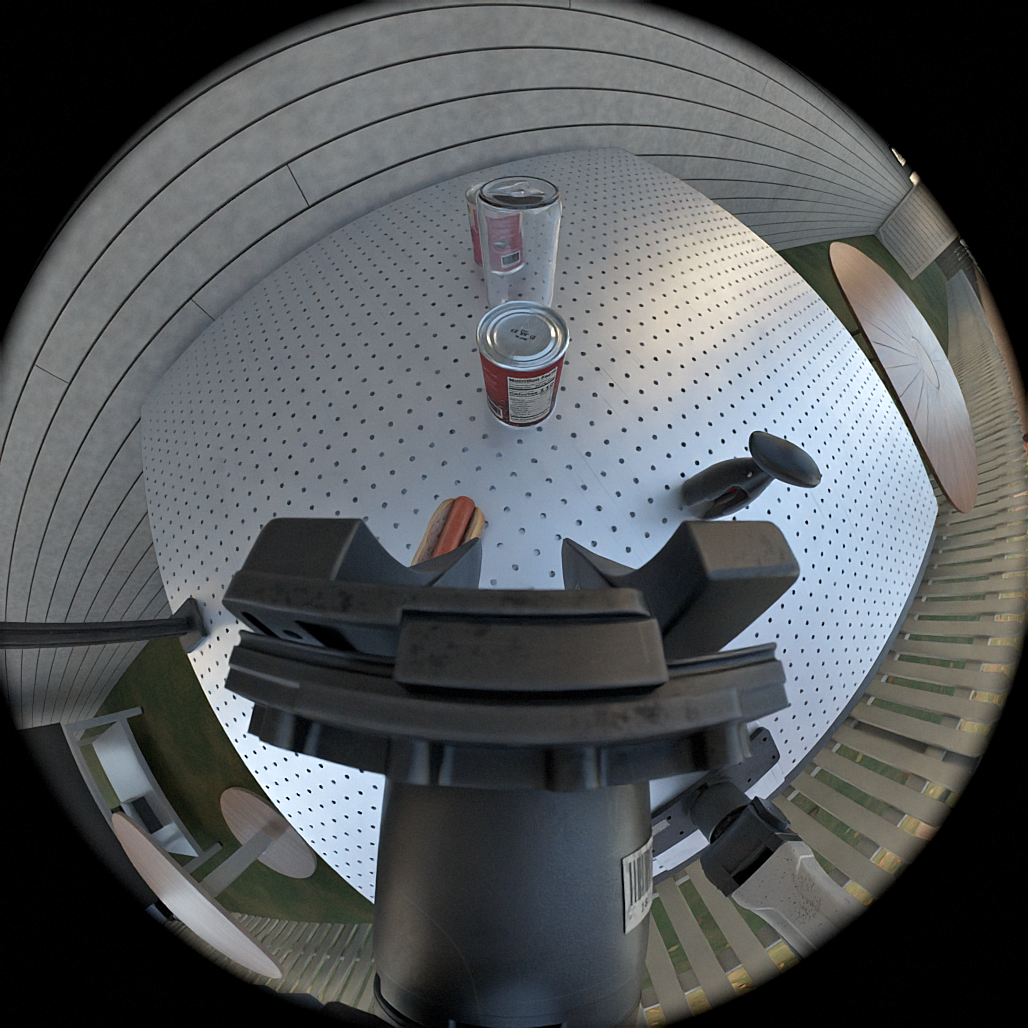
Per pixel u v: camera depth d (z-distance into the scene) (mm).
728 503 270
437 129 349
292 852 925
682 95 319
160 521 344
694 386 345
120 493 531
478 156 450
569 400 346
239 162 210
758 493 229
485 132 392
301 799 277
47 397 189
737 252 392
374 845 265
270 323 389
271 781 280
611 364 352
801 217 1085
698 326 361
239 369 377
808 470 178
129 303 258
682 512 322
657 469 330
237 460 351
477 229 318
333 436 349
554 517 326
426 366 359
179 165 132
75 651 613
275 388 366
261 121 163
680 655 60
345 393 359
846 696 271
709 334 358
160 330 361
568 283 375
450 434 343
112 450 434
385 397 354
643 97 340
